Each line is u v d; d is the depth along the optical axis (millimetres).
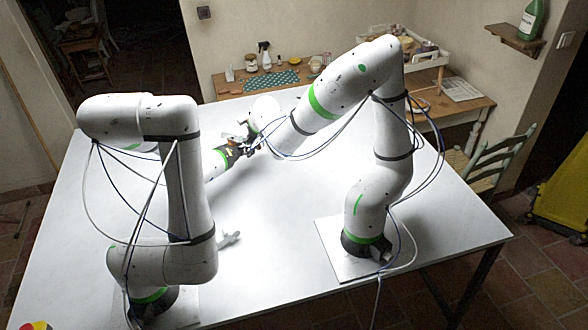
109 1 5573
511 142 1715
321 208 1372
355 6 2646
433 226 1276
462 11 2273
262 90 2403
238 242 1272
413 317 1938
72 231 1352
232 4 2388
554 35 1709
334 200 1400
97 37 3835
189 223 893
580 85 3681
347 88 847
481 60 2218
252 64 2564
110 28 5844
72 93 4109
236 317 1062
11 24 2077
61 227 1370
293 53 2742
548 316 1888
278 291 1119
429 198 1379
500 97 2139
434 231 1259
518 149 1814
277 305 1083
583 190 2050
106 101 823
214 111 1952
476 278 1424
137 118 811
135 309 1014
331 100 894
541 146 2964
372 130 1736
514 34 1823
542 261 2144
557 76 1901
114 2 5603
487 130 2313
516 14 1886
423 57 2128
